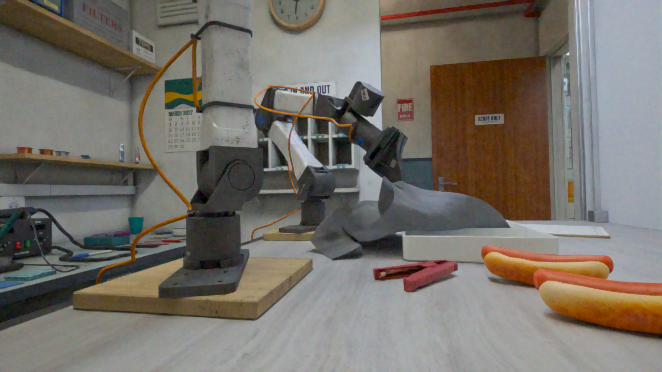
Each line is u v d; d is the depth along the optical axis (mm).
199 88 1940
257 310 302
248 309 300
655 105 844
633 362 216
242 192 395
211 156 385
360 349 241
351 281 423
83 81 1732
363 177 1744
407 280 375
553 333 261
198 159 428
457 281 413
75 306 336
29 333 280
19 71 1442
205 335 270
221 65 402
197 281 330
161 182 1983
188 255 392
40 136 1520
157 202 1986
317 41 1807
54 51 1590
